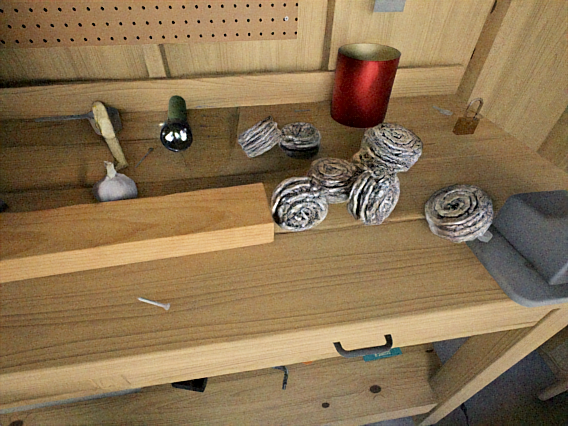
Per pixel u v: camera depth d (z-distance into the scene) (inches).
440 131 26.13
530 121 40.38
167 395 34.62
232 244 16.21
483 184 20.71
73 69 28.38
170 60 29.09
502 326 20.86
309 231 17.41
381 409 33.73
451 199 16.17
